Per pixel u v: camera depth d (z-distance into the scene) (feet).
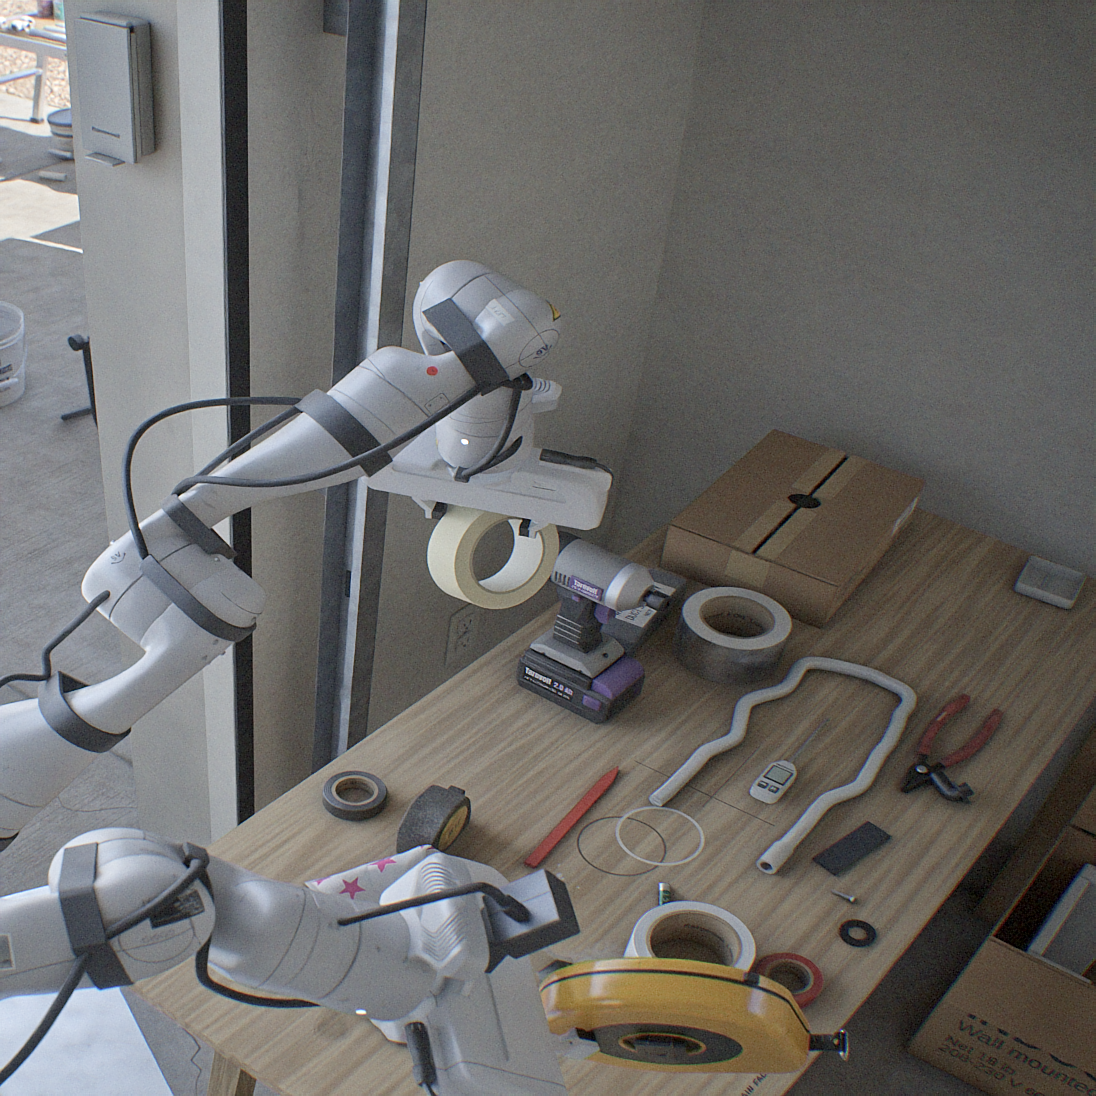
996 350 5.614
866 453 6.317
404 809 4.599
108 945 2.248
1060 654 5.193
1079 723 6.210
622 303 6.454
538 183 5.438
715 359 6.622
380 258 4.342
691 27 5.695
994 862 6.941
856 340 6.054
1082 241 5.114
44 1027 2.285
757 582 5.419
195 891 2.339
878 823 4.493
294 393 4.983
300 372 4.947
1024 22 4.809
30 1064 4.167
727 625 5.311
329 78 4.288
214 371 4.697
